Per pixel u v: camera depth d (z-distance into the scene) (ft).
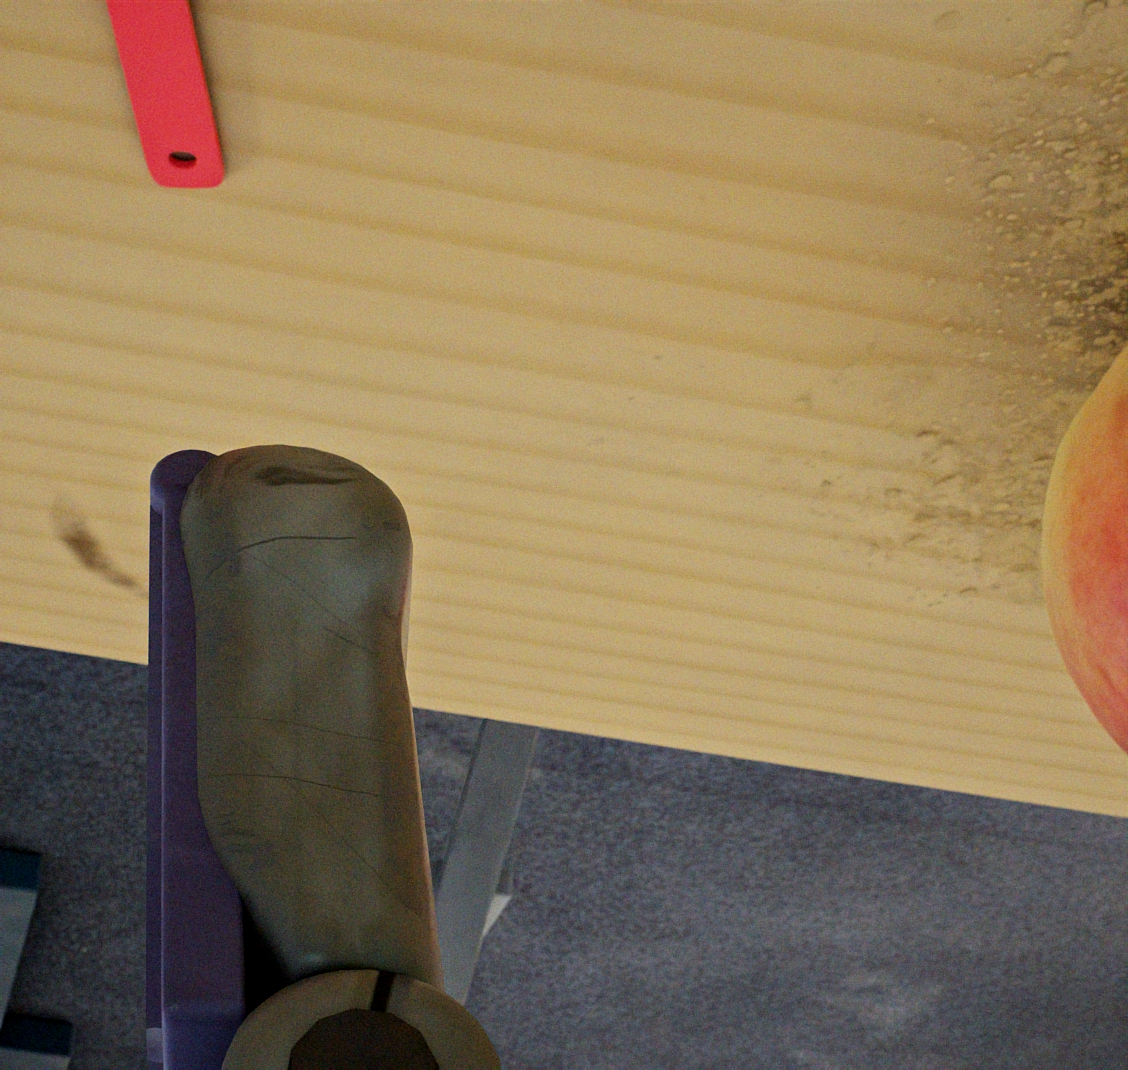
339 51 1.101
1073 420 1.187
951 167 1.150
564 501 1.403
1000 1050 9.210
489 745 6.371
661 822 7.675
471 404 1.327
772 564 1.451
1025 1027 9.005
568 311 1.254
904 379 1.292
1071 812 7.508
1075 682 1.174
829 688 1.575
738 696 1.588
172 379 1.318
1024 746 1.631
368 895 0.389
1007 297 1.230
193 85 1.109
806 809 7.559
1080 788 1.679
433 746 7.303
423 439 1.356
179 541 0.438
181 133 1.139
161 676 0.423
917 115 1.121
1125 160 1.138
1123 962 8.467
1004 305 1.236
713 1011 8.985
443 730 7.215
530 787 7.506
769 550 1.439
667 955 8.562
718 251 1.209
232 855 0.389
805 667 1.553
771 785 7.431
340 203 1.190
